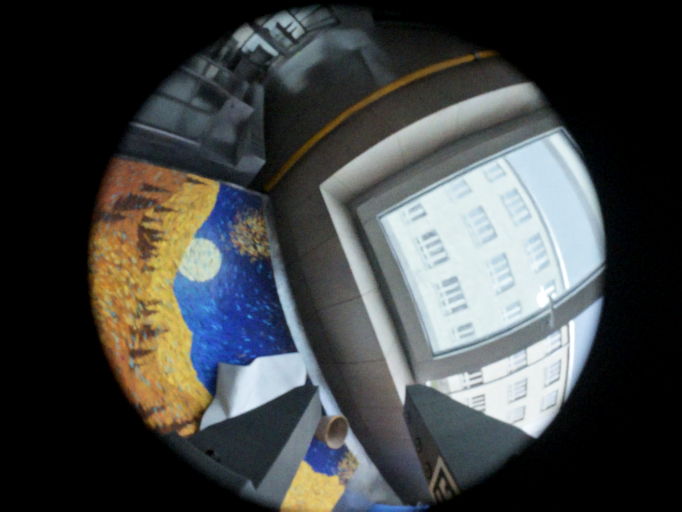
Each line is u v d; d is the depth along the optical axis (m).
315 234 0.512
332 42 0.558
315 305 0.510
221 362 0.189
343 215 0.585
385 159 0.474
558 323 0.206
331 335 0.475
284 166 0.530
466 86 0.214
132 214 0.106
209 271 0.243
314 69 0.616
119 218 0.080
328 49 0.570
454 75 0.221
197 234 0.238
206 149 0.274
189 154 0.228
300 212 0.554
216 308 0.229
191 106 0.185
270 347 0.291
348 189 0.588
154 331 0.110
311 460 0.175
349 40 0.456
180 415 0.076
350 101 0.447
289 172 0.607
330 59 0.538
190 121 0.191
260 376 0.235
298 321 0.395
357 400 0.420
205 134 0.244
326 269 0.486
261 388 0.221
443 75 0.243
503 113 0.242
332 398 0.345
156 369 0.086
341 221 0.537
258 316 0.303
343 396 0.450
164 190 0.173
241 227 0.352
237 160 0.368
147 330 0.100
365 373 0.410
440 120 0.321
